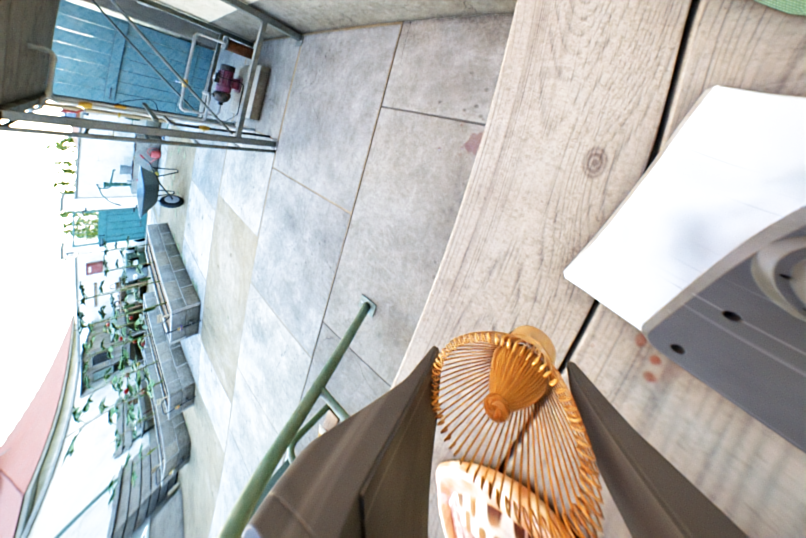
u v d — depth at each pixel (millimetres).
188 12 1756
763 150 115
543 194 202
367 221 1200
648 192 147
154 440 3960
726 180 122
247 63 2305
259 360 1758
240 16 1633
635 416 142
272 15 1494
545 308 189
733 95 123
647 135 157
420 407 67
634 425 141
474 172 244
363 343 1140
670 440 132
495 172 231
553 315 184
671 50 149
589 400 53
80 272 4571
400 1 993
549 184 200
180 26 2598
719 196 123
